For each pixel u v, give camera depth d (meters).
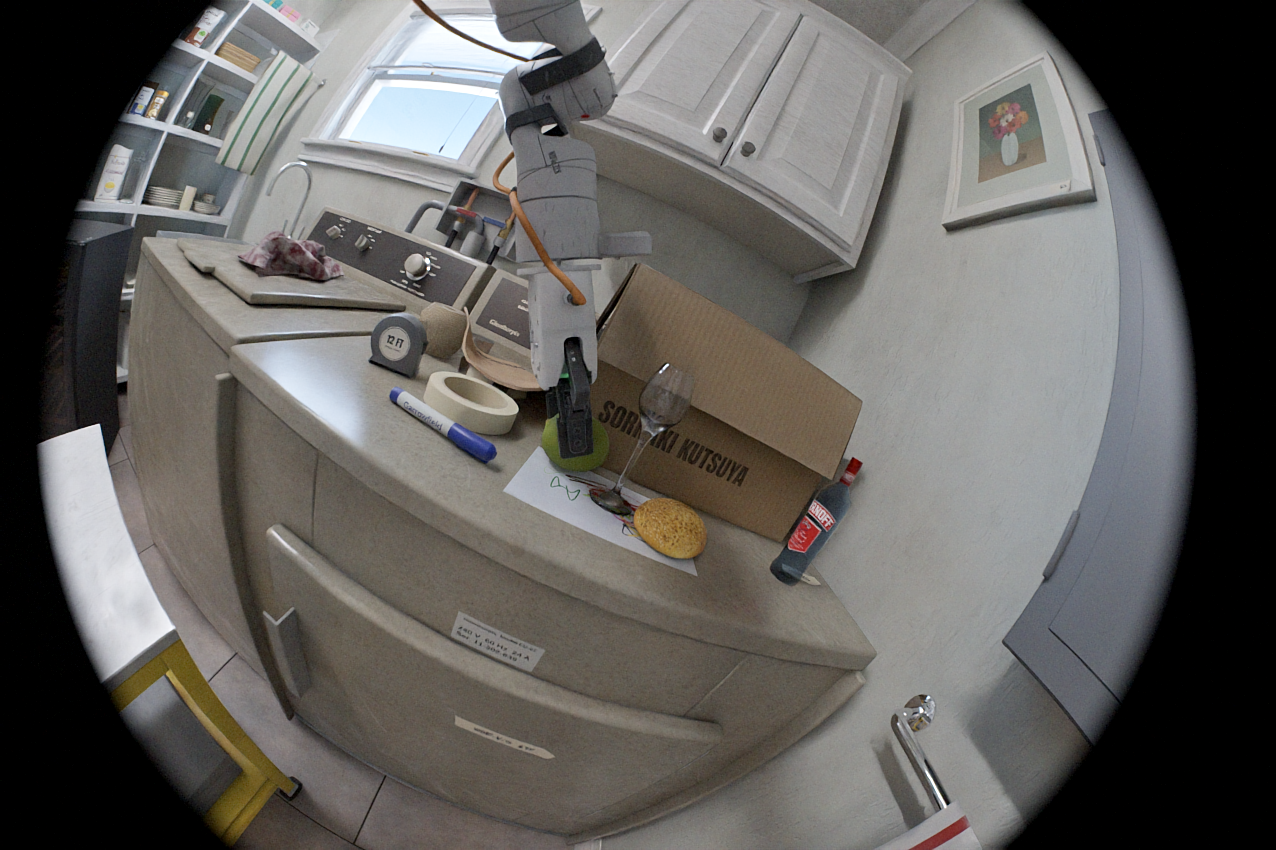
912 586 0.292
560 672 0.267
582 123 0.586
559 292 0.266
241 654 0.374
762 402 0.400
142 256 0.186
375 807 0.316
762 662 0.262
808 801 0.205
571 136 0.670
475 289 0.779
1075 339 0.146
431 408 0.306
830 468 0.418
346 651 0.246
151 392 0.244
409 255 0.754
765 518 0.453
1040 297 0.200
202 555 0.306
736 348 0.392
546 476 0.338
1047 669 0.058
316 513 0.243
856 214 0.585
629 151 0.675
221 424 0.211
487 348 0.666
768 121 0.549
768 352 0.396
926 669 0.210
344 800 0.283
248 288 0.286
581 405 0.289
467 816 0.416
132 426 0.266
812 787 0.219
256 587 0.280
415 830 0.312
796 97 0.530
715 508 0.447
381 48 0.709
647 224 0.911
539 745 0.261
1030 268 0.215
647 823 0.370
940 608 0.238
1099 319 0.107
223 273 0.276
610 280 0.947
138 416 0.258
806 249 0.724
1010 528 0.194
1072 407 0.147
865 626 0.327
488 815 0.422
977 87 0.239
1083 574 0.064
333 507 0.241
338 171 0.856
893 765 0.159
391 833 0.271
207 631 0.369
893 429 0.443
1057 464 0.156
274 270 0.401
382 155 0.843
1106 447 0.071
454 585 0.250
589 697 0.266
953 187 0.359
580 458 0.347
